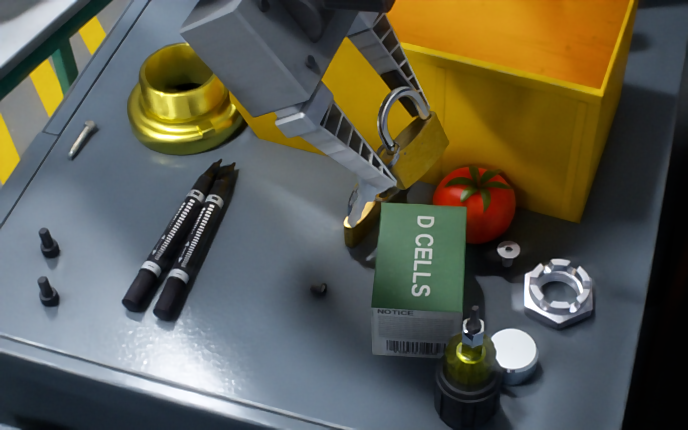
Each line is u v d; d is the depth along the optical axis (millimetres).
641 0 963
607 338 737
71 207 833
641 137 855
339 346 743
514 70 722
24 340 756
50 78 2364
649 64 909
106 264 796
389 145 584
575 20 840
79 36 2451
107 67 933
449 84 749
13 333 760
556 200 793
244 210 823
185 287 780
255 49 504
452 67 736
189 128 855
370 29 579
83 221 823
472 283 772
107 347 749
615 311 751
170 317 756
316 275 782
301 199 828
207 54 519
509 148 772
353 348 741
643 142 851
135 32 961
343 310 762
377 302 698
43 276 760
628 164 837
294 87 515
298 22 518
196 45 517
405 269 714
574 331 742
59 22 1193
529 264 780
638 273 771
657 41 927
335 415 709
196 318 762
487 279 773
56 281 788
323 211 820
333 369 731
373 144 824
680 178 1337
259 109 536
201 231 795
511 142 767
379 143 821
